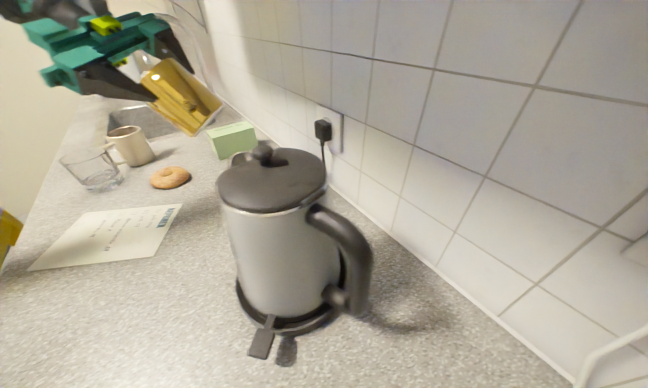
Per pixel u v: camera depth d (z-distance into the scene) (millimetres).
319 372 275
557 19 172
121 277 377
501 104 220
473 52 222
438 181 311
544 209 225
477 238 297
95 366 281
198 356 289
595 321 226
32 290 360
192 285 365
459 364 280
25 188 1565
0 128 1371
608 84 164
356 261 192
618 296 204
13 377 273
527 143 215
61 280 373
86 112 1023
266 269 239
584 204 199
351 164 464
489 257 293
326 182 235
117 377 273
